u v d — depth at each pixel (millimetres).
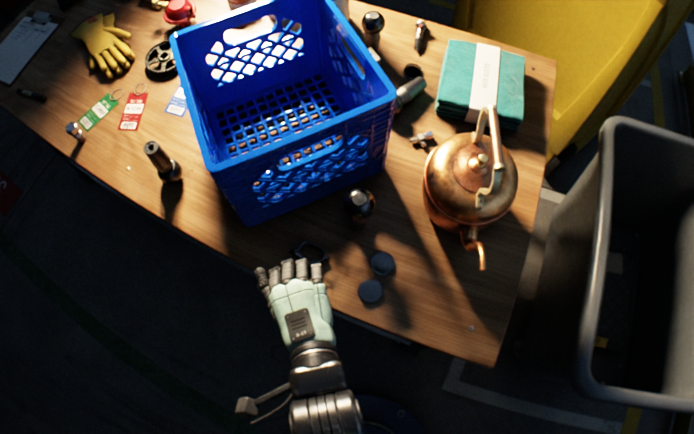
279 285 512
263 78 1007
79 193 1821
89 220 1727
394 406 1126
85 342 1359
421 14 2382
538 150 861
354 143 724
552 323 961
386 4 2460
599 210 885
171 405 1203
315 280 509
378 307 695
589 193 1067
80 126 1026
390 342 1318
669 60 1968
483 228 768
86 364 1298
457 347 625
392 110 695
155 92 1079
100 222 1719
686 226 1013
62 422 1127
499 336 624
